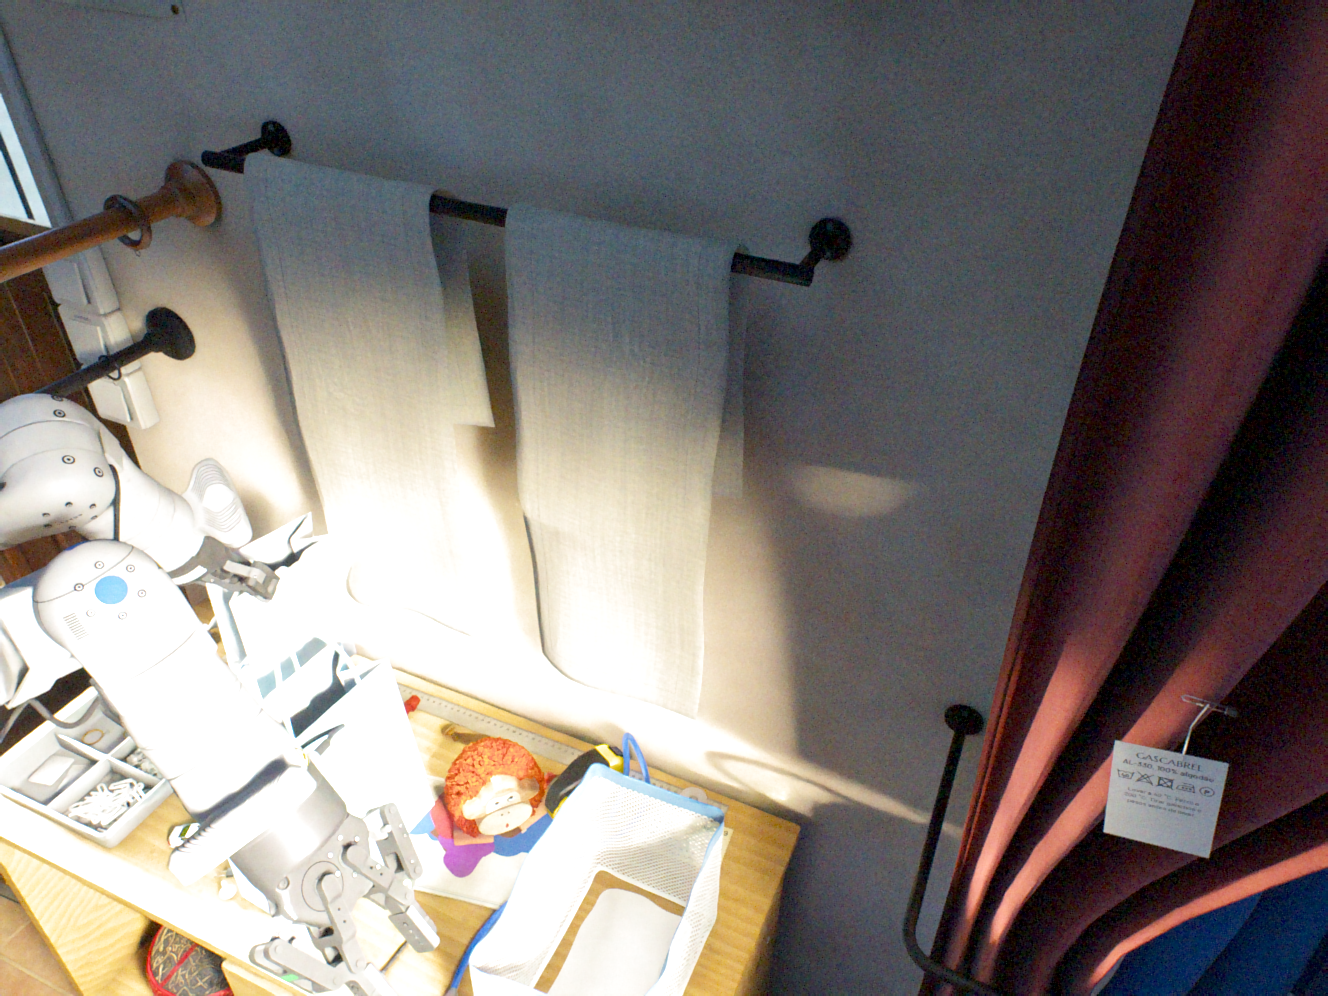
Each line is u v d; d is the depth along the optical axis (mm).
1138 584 562
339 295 961
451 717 1354
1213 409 486
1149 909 748
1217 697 573
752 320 905
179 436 1397
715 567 1093
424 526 1110
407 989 1054
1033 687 710
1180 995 908
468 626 1178
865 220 811
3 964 1876
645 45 811
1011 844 833
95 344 1302
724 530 1058
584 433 919
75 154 1173
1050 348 803
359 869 685
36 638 594
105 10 1036
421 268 909
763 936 1253
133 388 1340
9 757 1295
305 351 1030
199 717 623
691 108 823
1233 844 693
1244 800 637
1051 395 824
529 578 1240
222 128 1055
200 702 625
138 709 610
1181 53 446
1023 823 813
